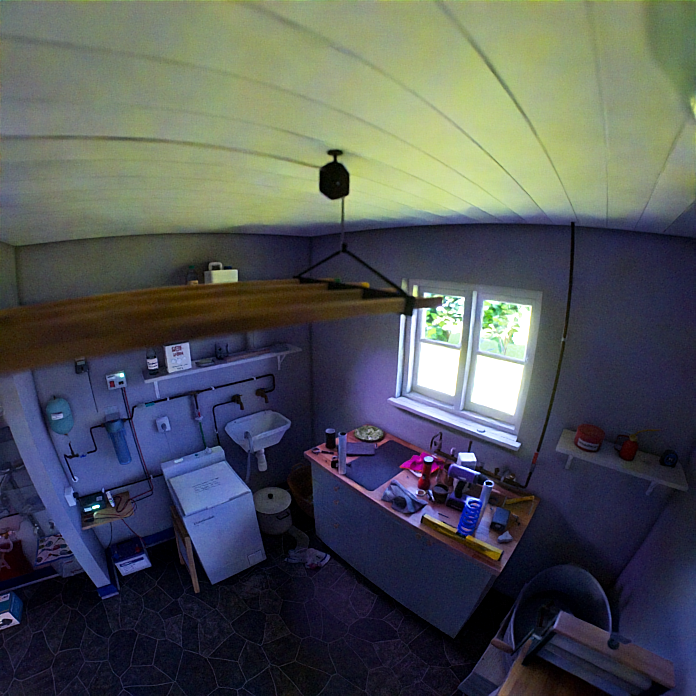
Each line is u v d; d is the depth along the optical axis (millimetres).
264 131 443
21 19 89
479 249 1340
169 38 174
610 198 556
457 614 1070
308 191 899
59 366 1228
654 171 335
